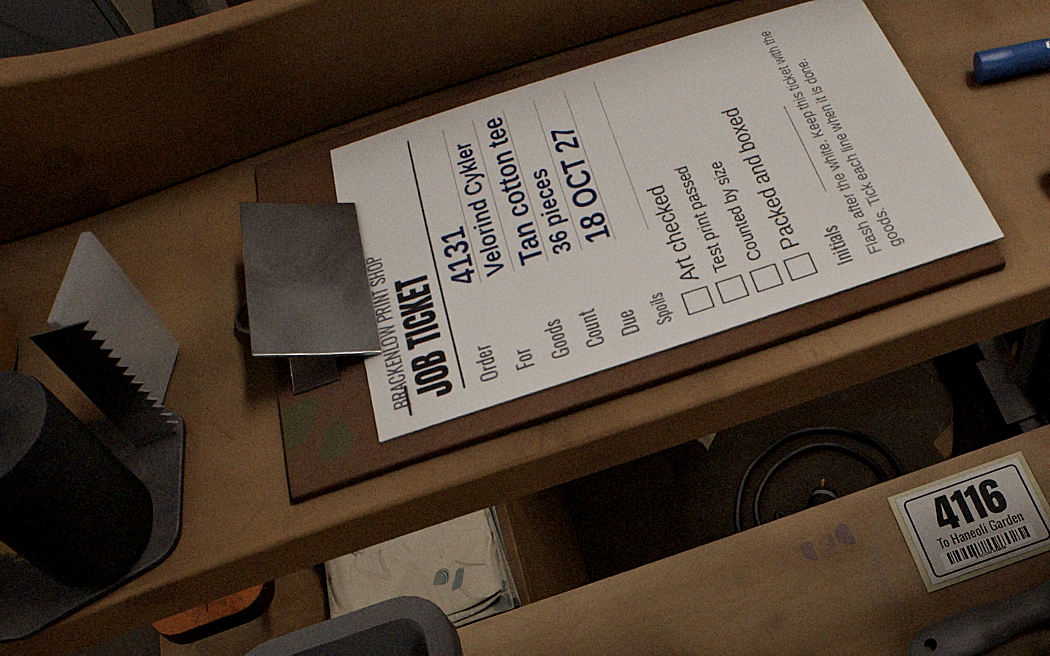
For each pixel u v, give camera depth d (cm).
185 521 31.4
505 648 73.8
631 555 162.2
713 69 37.2
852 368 32.8
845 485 164.4
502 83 38.0
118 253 36.6
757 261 33.3
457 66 37.9
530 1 36.7
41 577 30.7
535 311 33.1
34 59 33.5
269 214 34.2
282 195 36.5
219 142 37.0
